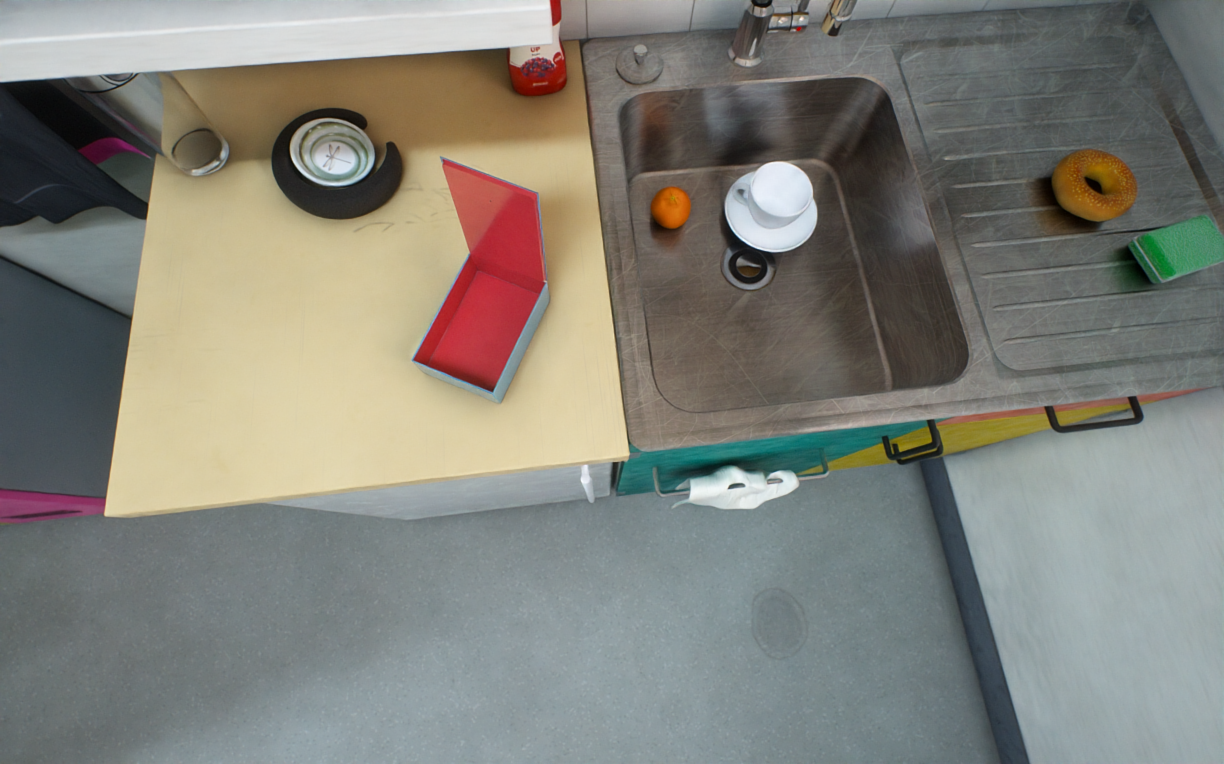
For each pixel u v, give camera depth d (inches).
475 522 57.15
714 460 36.00
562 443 24.10
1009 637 49.76
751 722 52.62
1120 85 30.98
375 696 52.32
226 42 11.86
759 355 32.26
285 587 54.83
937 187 28.38
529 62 27.25
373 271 26.19
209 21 11.57
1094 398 25.30
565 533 57.09
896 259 30.74
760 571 56.58
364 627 54.00
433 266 26.36
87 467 48.39
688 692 53.20
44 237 41.69
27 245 42.36
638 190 35.25
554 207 27.48
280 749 50.86
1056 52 31.54
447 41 12.47
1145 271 27.31
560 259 26.66
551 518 57.48
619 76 29.82
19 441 42.89
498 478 33.98
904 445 41.24
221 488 23.13
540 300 24.41
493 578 55.64
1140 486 36.27
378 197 26.34
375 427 24.06
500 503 50.27
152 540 55.73
